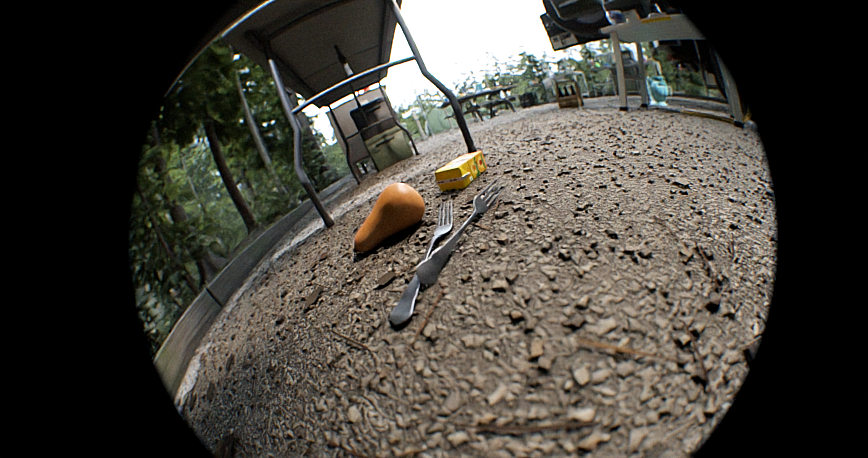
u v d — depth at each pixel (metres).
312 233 0.581
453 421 0.071
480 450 0.055
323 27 0.343
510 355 0.093
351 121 1.870
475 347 0.105
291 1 0.150
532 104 6.053
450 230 0.233
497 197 0.263
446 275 0.169
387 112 1.388
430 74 0.449
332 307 0.187
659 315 0.066
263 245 0.874
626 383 0.053
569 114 0.947
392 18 0.475
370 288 0.193
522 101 6.219
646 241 0.105
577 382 0.065
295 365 0.127
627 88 2.631
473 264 0.168
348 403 0.090
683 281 0.069
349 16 0.354
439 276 0.171
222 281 0.483
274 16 0.161
